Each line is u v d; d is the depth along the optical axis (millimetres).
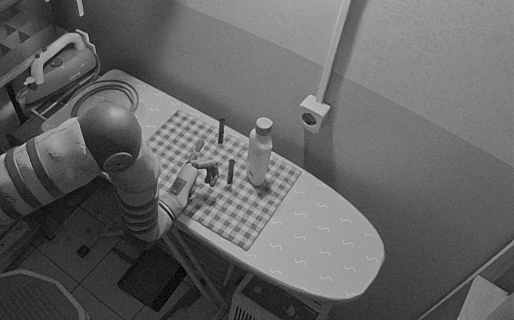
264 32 1010
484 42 705
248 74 1146
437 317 1292
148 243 970
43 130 1277
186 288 1972
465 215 1001
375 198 1170
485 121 807
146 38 1293
